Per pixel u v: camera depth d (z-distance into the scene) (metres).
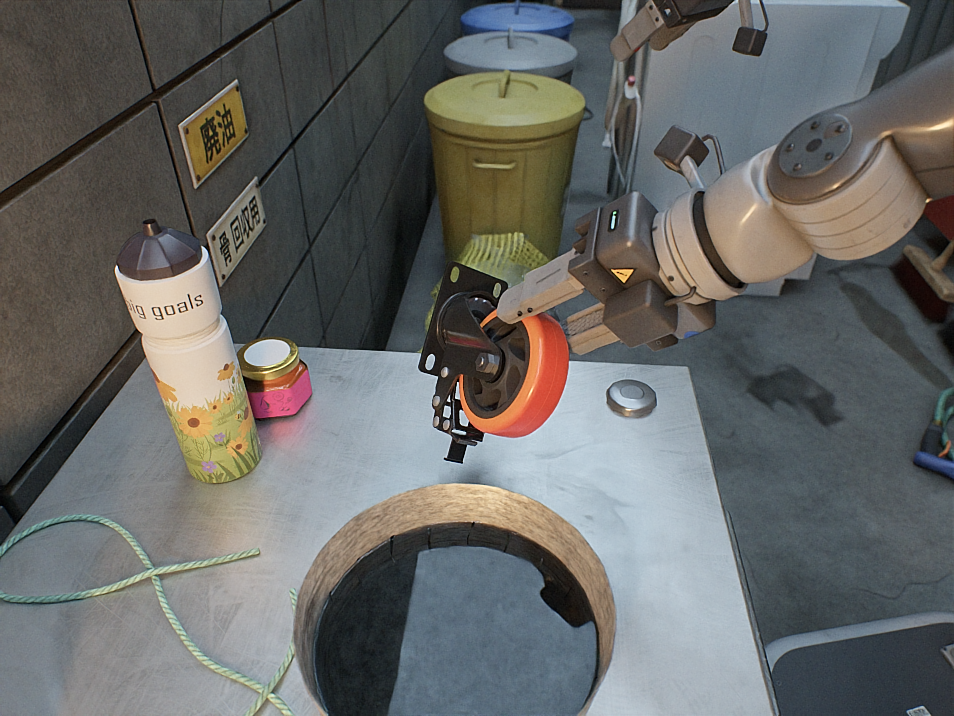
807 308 2.273
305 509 0.566
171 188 0.813
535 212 2.139
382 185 1.927
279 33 1.121
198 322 0.503
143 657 0.465
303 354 0.731
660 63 1.916
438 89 2.120
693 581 0.513
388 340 2.119
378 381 0.696
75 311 0.653
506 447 0.623
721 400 1.907
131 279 0.478
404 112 2.186
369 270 1.826
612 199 2.443
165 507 0.567
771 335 2.152
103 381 0.704
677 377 0.703
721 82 1.936
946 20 2.433
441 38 2.894
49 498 0.574
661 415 0.657
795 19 1.831
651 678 0.454
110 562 0.524
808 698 1.003
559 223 2.269
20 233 0.578
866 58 1.877
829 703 0.998
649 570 0.520
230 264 0.974
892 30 1.828
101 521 0.551
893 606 1.405
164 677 0.454
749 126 2.006
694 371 2.009
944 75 0.324
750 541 1.532
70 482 0.588
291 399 0.641
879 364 2.037
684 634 0.479
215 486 0.585
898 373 2.004
